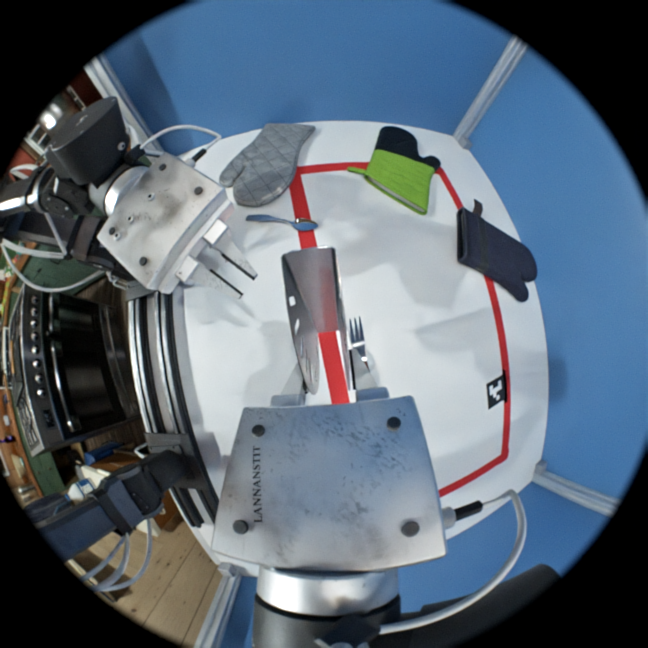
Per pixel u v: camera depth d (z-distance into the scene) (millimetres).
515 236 424
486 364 375
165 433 305
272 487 63
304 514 54
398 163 394
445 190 425
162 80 146
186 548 471
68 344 618
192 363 356
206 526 306
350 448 73
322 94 341
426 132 461
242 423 89
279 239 389
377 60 217
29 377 268
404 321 378
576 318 268
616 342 127
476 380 370
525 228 387
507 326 388
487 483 339
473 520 322
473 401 365
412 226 404
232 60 176
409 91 313
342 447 74
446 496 336
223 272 378
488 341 381
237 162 389
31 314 345
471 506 51
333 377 362
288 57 205
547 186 244
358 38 149
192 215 107
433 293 387
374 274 387
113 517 95
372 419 82
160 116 252
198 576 316
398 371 367
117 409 857
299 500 58
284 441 80
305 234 391
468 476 342
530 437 355
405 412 82
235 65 194
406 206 406
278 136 401
